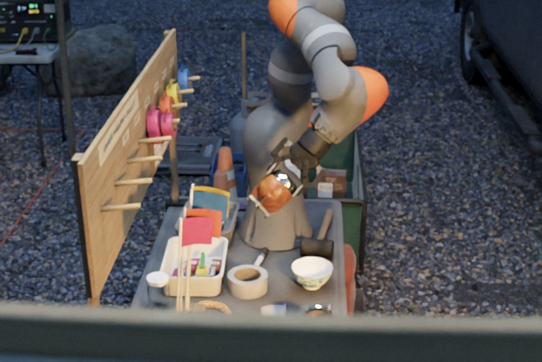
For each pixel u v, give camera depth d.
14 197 4.719
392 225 4.398
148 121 2.245
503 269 3.946
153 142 2.270
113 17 9.107
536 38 4.452
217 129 5.751
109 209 1.778
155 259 2.544
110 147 1.858
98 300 1.818
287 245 2.586
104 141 1.802
